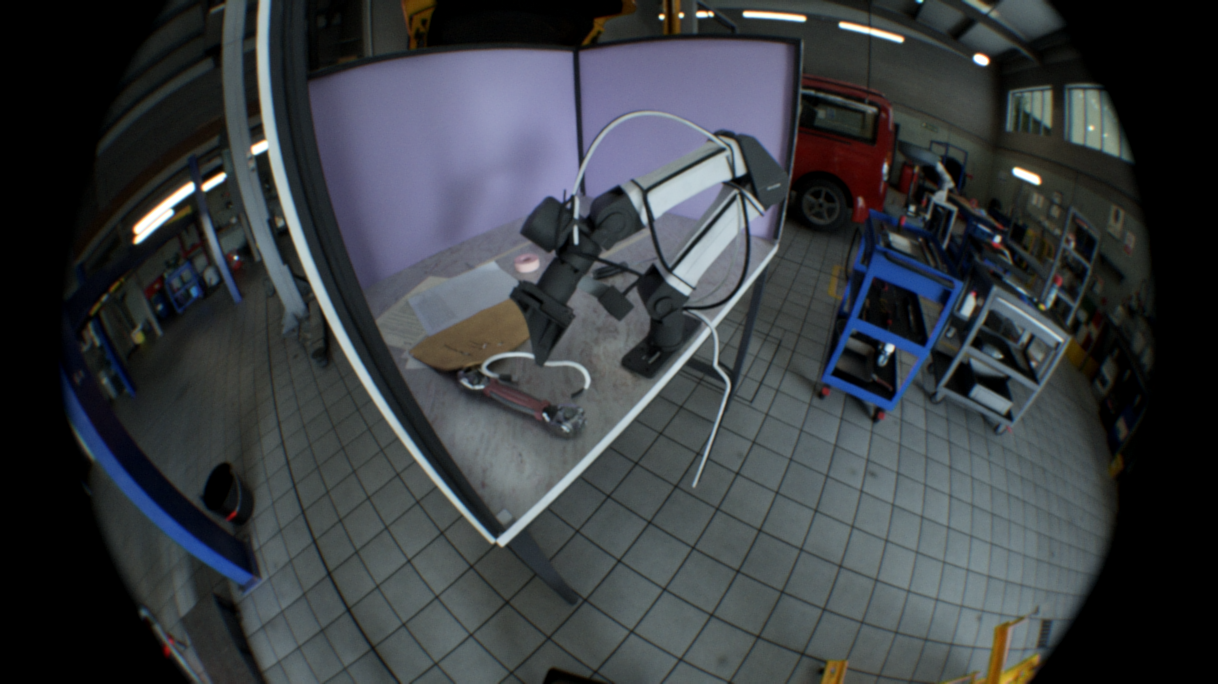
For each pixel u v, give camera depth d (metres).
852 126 7.482
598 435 0.496
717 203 0.508
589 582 0.977
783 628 0.753
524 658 0.731
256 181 1.528
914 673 0.374
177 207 2.800
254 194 1.557
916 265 0.976
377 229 0.869
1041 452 0.826
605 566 1.027
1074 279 1.415
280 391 1.646
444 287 0.864
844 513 1.071
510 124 1.085
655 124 1.126
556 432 0.502
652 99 1.073
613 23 7.649
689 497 1.241
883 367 1.545
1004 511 0.723
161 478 0.355
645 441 1.475
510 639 0.785
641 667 0.713
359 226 0.817
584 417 0.484
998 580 0.460
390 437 1.459
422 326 0.728
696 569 0.996
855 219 3.146
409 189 0.903
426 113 0.828
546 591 0.945
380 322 0.749
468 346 0.660
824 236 3.491
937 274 0.921
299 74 0.080
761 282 1.141
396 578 0.903
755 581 0.925
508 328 0.708
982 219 2.226
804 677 0.571
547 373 0.605
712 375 1.518
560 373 0.604
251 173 1.458
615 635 0.814
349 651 0.585
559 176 1.381
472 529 1.125
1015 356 1.022
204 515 0.554
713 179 0.456
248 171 1.428
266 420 1.428
